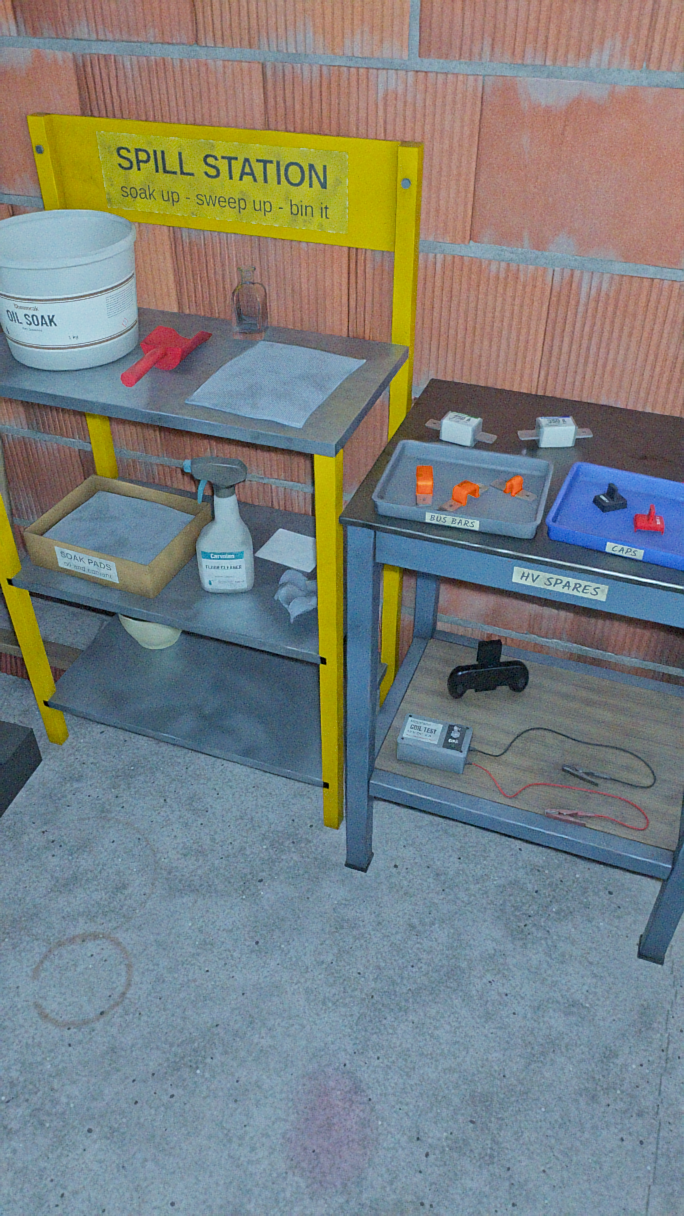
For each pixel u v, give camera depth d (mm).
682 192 1272
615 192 1302
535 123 1285
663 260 1334
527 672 1685
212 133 1425
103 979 1564
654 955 1570
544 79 1248
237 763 1936
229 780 1901
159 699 1887
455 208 1395
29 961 1590
